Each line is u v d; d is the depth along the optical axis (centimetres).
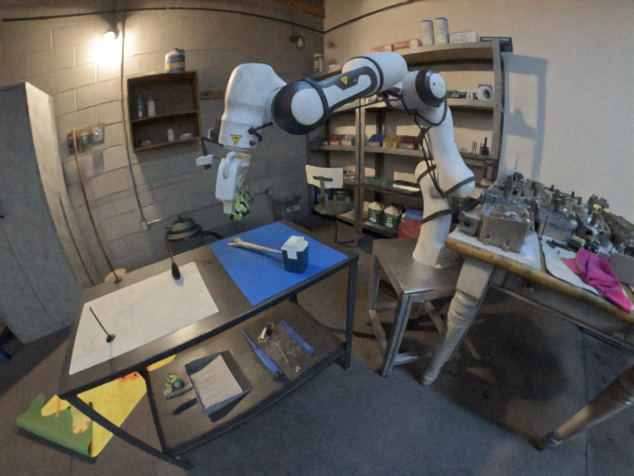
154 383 63.7
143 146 132.0
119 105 113.5
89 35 64.4
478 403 68.3
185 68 139.8
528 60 86.1
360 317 128.1
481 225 52.9
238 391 67.9
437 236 74.6
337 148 222.8
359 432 66.9
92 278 122.8
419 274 74.3
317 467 53.9
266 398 66.7
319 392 84.9
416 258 82.8
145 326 38.4
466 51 107.7
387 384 86.5
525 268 39.6
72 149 92.7
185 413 55.7
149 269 60.4
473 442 52.6
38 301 70.1
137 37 95.5
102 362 26.7
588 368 56.0
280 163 245.6
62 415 38.0
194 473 44.0
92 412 21.4
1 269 45.7
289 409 77.0
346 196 253.1
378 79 42.6
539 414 50.6
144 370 66.8
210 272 60.0
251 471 50.2
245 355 84.2
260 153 224.5
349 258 66.3
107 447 38.2
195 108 155.0
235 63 168.2
